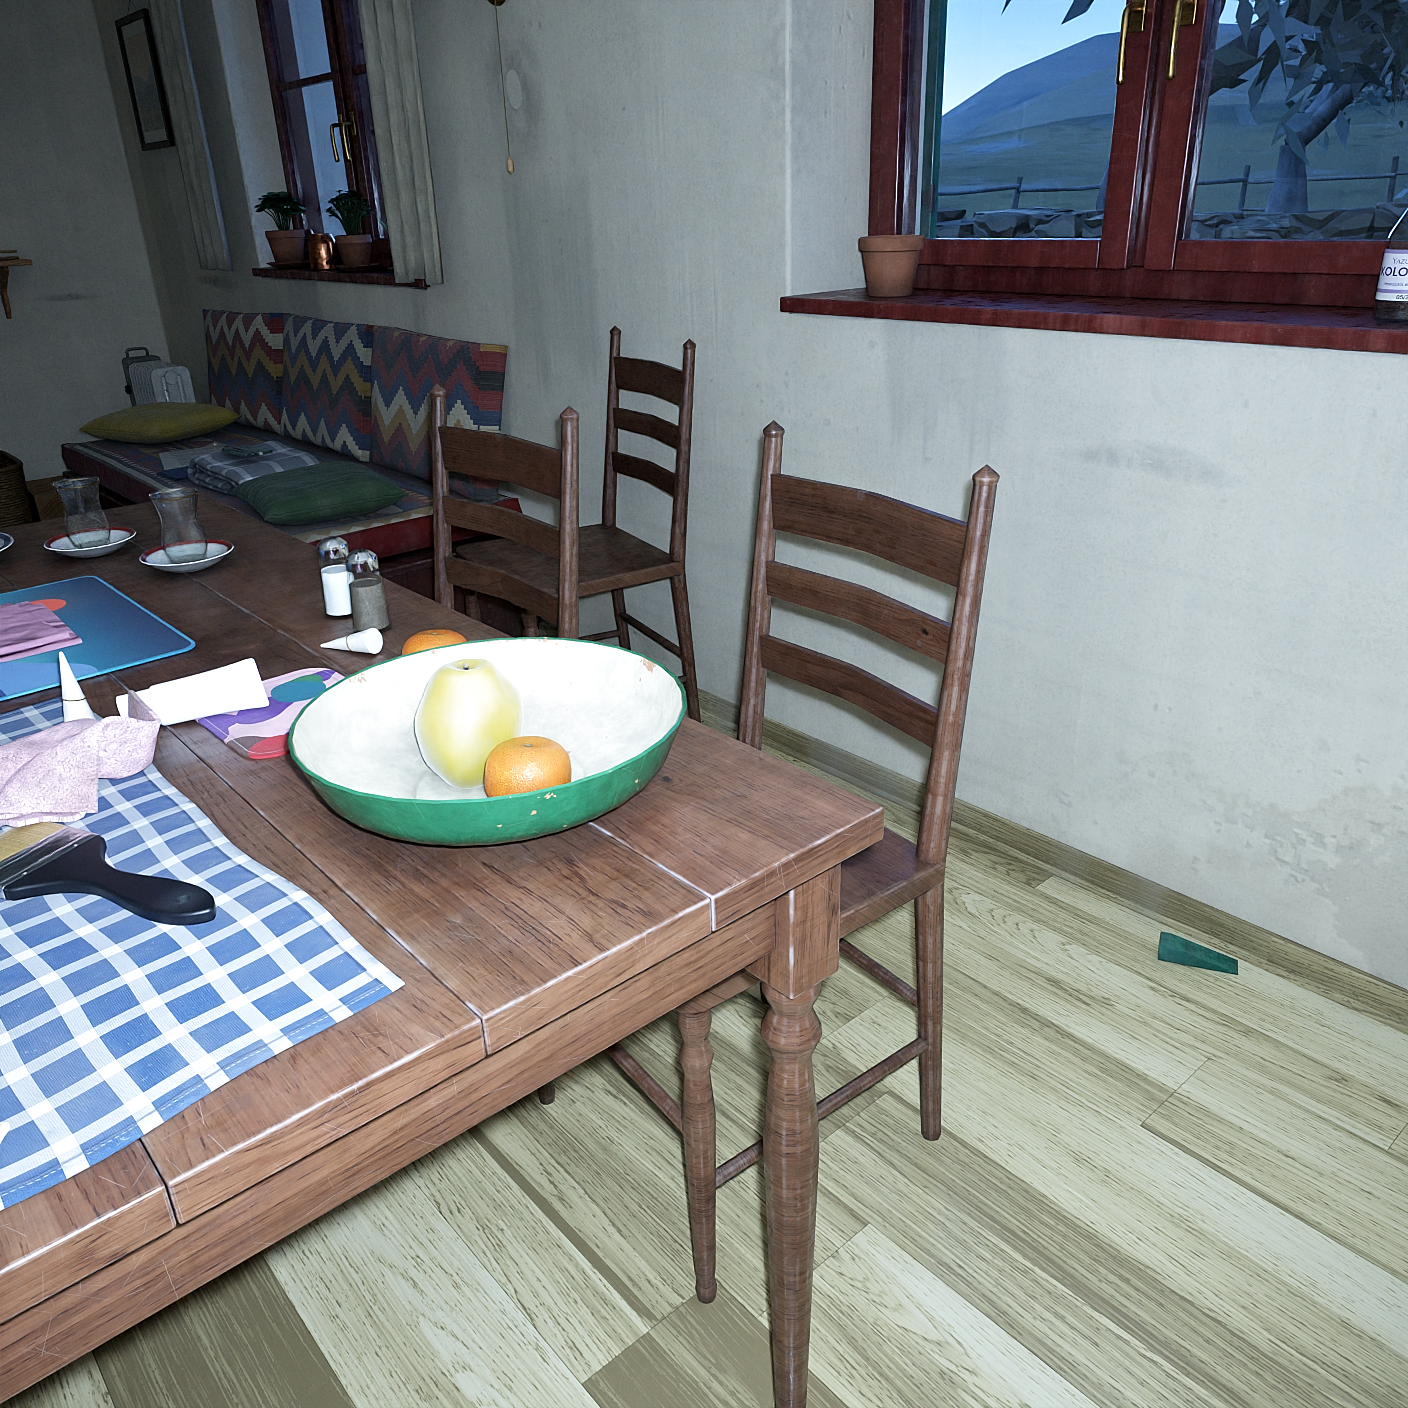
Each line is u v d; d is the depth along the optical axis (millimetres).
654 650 2877
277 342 3872
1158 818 1906
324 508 2821
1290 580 1625
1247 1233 1363
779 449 1430
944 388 1977
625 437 2709
